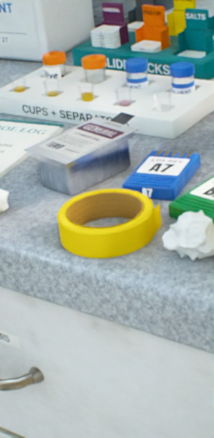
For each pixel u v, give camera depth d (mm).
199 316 500
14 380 655
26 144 722
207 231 523
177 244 525
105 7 902
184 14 917
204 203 575
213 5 1033
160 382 585
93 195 586
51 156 625
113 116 732
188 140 702
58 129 747
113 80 806
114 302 539
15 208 625
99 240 540
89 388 634
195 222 521
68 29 956
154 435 614
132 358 591
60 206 620
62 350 634
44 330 636
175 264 530
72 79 823
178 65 755
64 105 761
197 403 572
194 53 850
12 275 588
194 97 741
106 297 541
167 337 525
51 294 572
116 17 899
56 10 931
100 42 900
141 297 522
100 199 589
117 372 607
